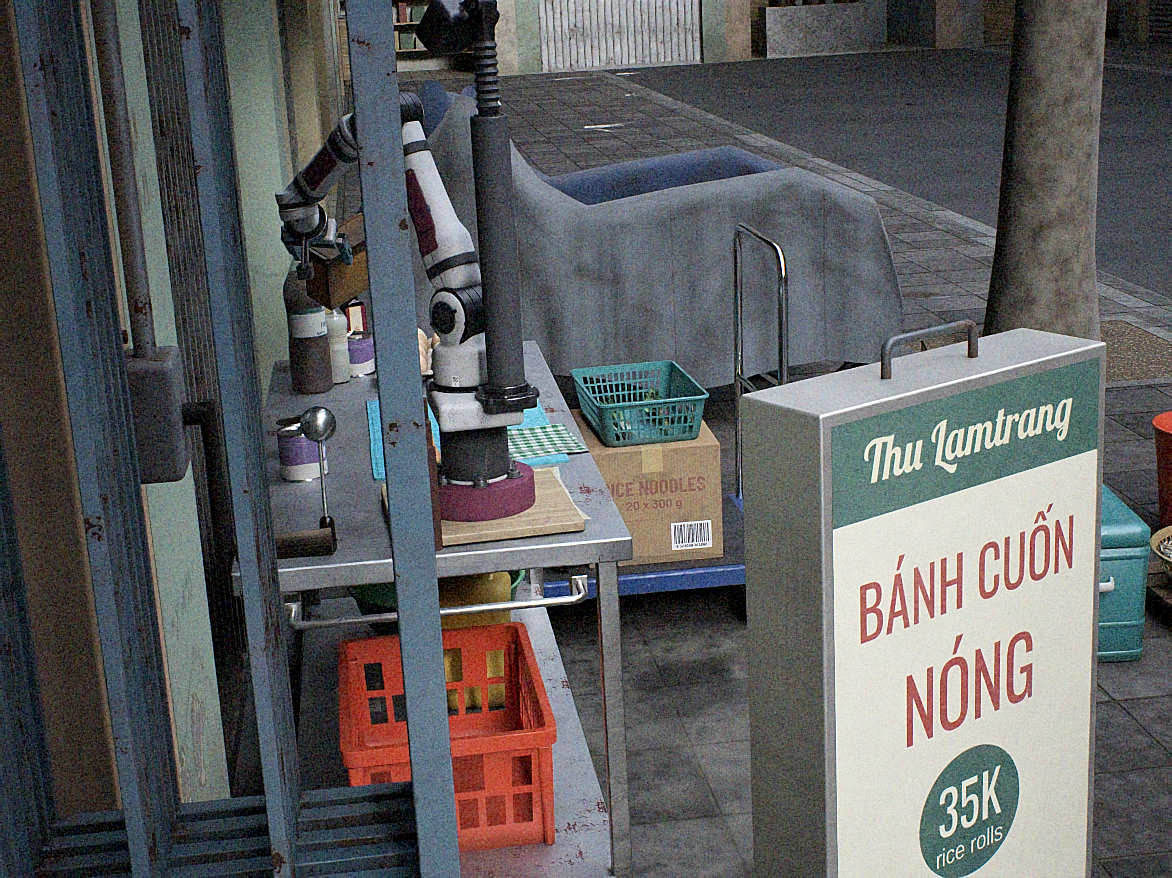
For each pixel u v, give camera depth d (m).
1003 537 1.984
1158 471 4.514
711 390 6.296
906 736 1.951
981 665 2.005
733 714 3.619
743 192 5.598
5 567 1.305
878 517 1.856
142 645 1.299
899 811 1.968
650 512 4.008
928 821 2.002
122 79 1.547
